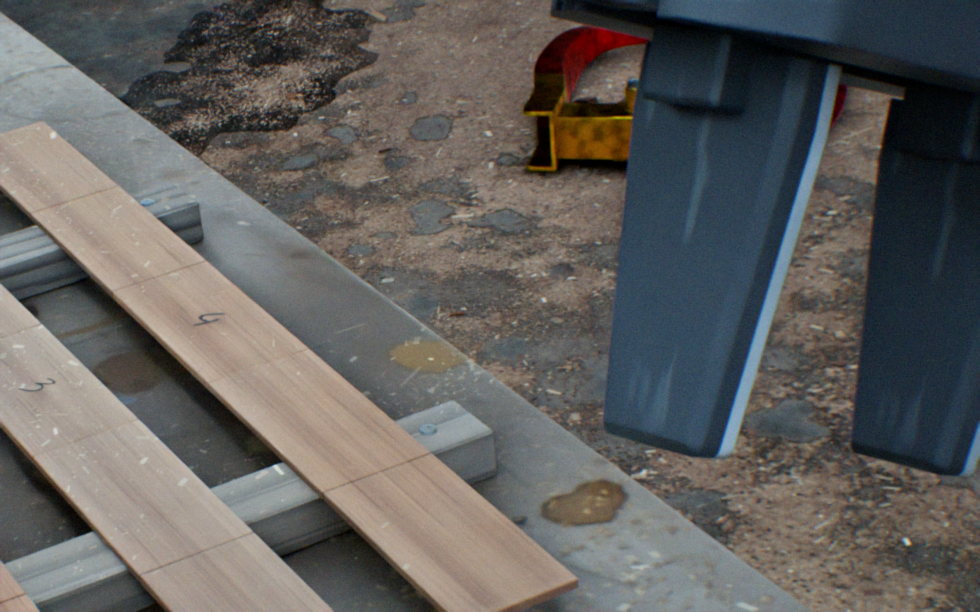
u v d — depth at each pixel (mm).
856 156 2930
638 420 360
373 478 863
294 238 1101
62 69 1329
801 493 2301
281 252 1091
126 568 842
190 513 860
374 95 3302
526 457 908
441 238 2887
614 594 823
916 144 389
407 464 869
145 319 997
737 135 349
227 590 813
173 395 987
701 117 354
